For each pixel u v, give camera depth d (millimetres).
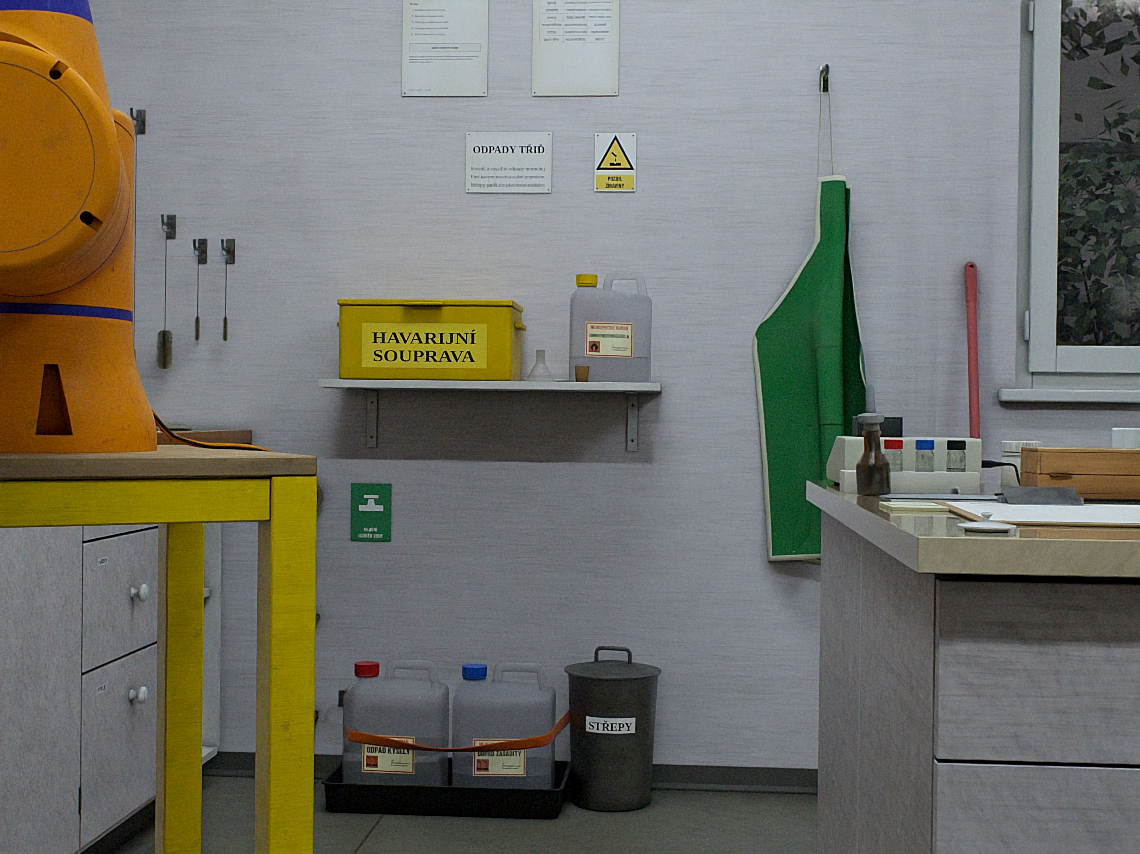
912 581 1335
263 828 1156
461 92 3581
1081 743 1196
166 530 1437
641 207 3555
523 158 3571
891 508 1520
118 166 990
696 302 3547
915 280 3510
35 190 972
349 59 3603
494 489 3585
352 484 3606
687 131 3546
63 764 2588
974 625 1202
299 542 1155
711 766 3549
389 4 3595
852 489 1861
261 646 1164
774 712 3541
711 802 3442
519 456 3580
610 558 3566
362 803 3303
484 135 3577
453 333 3342
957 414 3505
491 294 3582
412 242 3595
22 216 971
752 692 3544
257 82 3620
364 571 3609
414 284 3596
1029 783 1199
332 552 3615
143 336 3645
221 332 3631
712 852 3046
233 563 3632
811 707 3534
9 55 967
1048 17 3528
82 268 1077
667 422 3554
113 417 1182
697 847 3080
